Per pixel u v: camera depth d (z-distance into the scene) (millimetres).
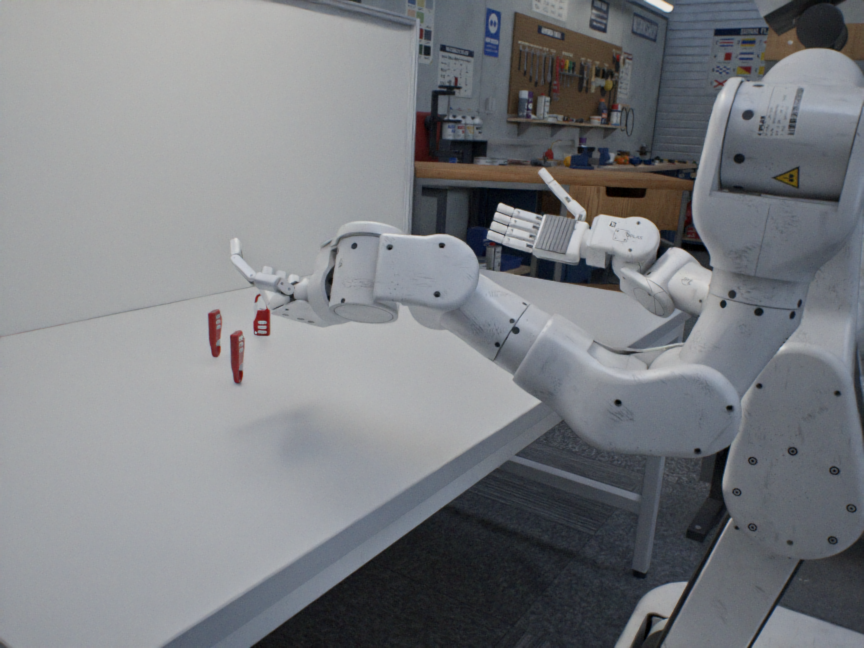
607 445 713
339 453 887
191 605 600
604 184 2728
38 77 1239
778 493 866
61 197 1310
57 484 781
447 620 1743
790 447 849
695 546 2113
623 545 2099
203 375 1128
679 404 685
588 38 6300
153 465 833
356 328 1427
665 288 1197
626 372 706
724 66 7771
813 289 851
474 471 968
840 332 833
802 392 830
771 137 652
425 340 1370
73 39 1276
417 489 832
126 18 1350
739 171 681
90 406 989
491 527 2159
